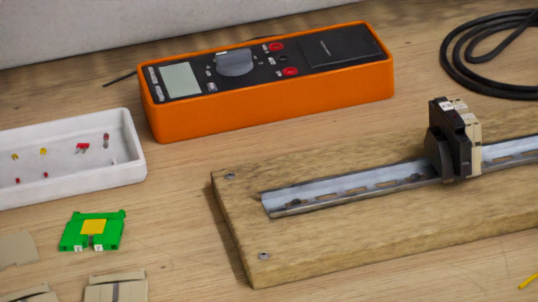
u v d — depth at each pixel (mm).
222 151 1195
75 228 1102
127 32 1373
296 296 1011
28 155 1208
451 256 1037
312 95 1225
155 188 1154
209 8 1382
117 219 1108
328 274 1031
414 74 1283
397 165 1104
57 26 1351
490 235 1050
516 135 1142
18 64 1361
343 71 1221
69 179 1141
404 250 1037
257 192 1102
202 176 1163
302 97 1224
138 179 1159
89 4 1348
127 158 1189
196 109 1203
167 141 1212
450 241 1044
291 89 1217
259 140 1206
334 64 1234
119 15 1362
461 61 1285
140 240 1090
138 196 1145
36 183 1137
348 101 1238
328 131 1209
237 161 1179
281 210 1063
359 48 1250
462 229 1041
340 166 1124
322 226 1053
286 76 1222
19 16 1336
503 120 1164
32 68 1361
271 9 1400
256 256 1027
